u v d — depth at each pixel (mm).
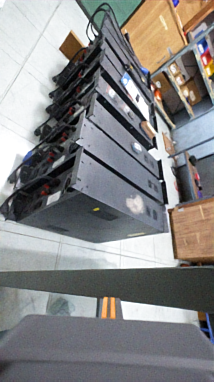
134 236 840
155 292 178
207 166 2711
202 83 3093
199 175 2742
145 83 1333
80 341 72
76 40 1388
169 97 3346
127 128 880
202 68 2467
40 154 953
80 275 263
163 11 1979
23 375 59
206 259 1773
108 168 607
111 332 78
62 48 1439
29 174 836
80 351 67
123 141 738
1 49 977
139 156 816
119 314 115
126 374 61
